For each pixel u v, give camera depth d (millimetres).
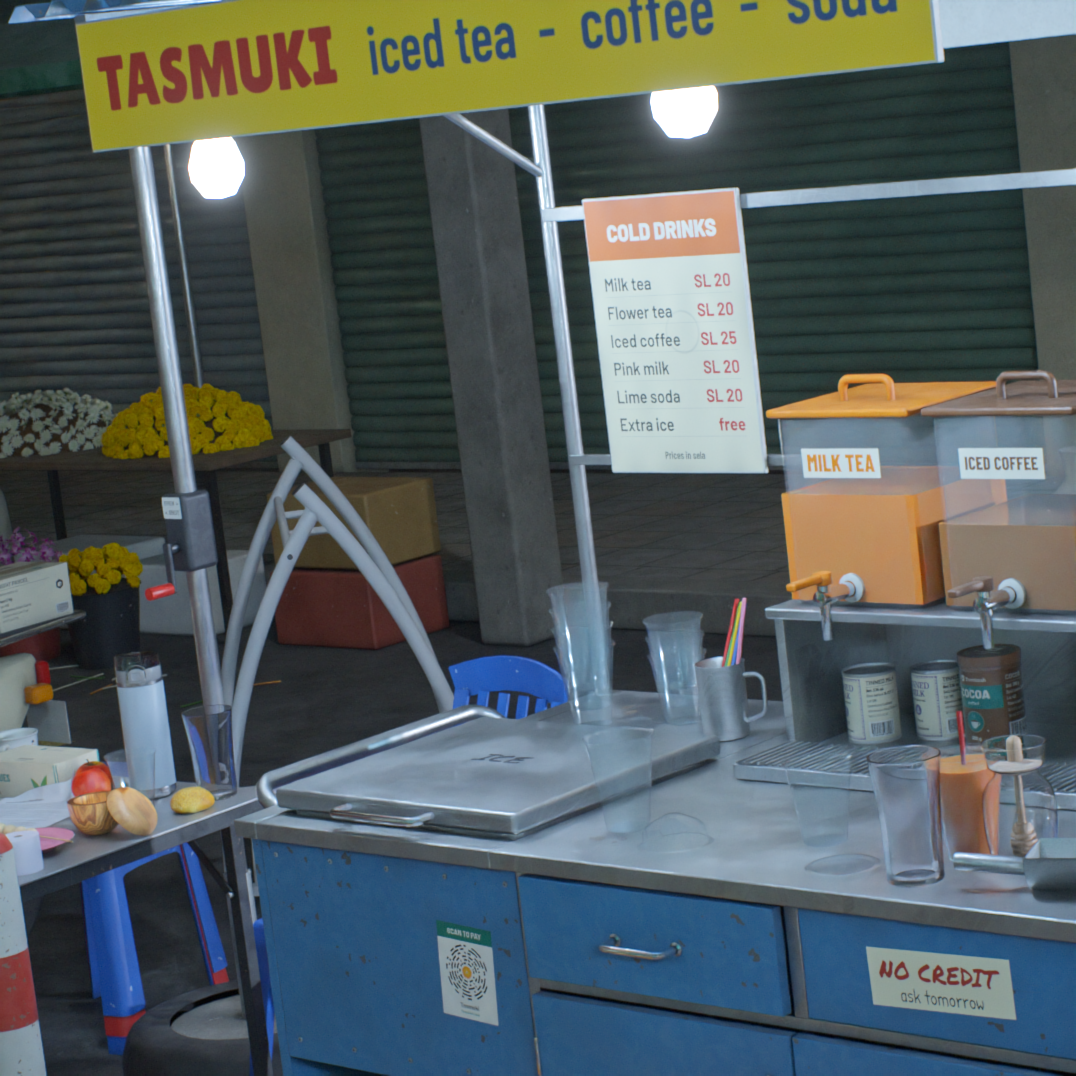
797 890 3599
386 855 4075
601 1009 3856
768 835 3850
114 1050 6232
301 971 4268
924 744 4232
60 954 7028
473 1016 4046
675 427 4580
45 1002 6660
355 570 10396
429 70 3592
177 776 8743
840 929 3591
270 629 10957
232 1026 5909
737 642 4423
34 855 4851
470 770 4244
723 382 4501
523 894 3911
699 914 3711
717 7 3287
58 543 11648
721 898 3702
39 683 6922
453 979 4059
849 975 3595
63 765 5332
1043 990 3409
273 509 8064
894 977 3549
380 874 4119
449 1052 4093
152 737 5246
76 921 7300
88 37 3993
